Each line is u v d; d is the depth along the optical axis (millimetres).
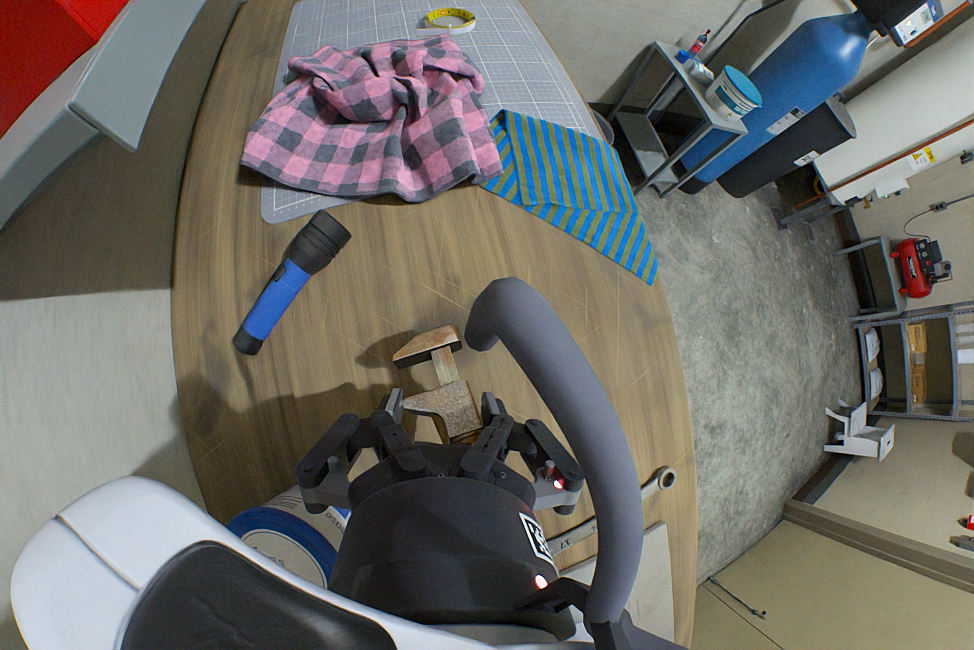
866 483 906
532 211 299
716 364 1281
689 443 293
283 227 271
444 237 287
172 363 241
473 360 277
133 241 192
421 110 263
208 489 230
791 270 1453
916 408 1009
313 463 111
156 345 220
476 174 258
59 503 73
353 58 260
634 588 257
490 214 295
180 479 208
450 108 243
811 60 413
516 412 276
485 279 287
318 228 231
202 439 236
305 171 272
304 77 272
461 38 323
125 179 171
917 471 633
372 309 273
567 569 260
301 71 259
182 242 254
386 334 272
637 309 301
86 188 123
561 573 256
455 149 249
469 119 285
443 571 52
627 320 299
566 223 302
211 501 228
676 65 732
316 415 256
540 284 292
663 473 274
